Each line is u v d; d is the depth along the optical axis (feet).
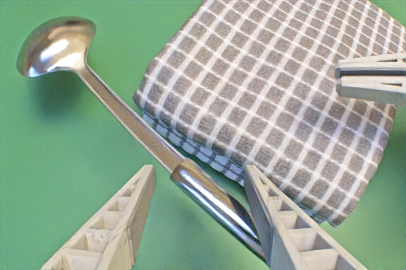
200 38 0.614
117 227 0.315
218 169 0.716
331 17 0.688
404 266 0.723
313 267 0.270
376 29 0.694
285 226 0.359
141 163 0.787
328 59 0.631
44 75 0.849
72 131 0.804
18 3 0.943
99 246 0.303
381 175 0.796
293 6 0.689
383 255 0.734
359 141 0.581
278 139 0.580
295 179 0.579
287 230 0.319
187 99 0.597
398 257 0.732
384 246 0.741
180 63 0.597
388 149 0.817
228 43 0.632
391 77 0.428
